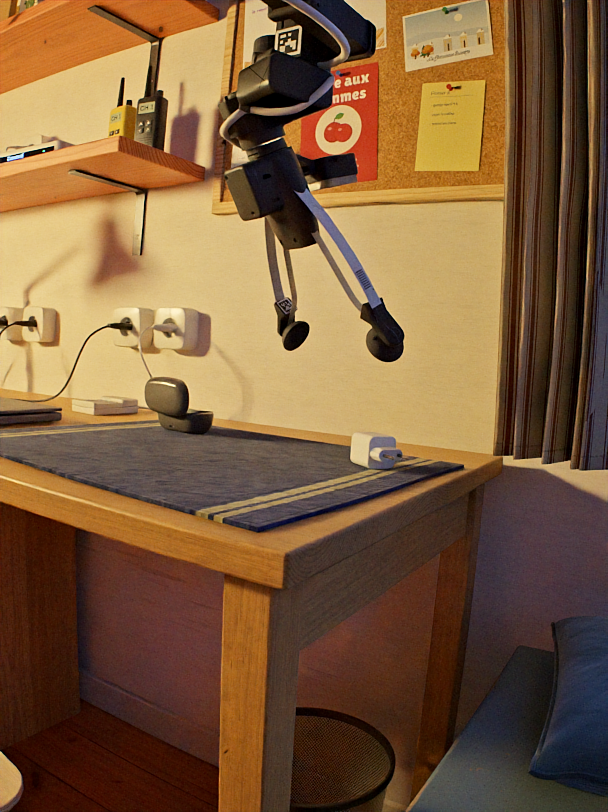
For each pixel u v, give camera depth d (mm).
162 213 1294
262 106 571
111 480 594
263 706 465
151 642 1357
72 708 1393
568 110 704
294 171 607
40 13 1155
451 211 991
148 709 1355
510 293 790
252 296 1187
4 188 1309
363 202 1049
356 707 1107
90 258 1408
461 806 511
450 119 970
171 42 1275
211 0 1218
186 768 1249
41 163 1145
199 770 1246
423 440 1030
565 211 718
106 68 1377
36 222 1509
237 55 1174
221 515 500
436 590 926
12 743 1245
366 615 1092
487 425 977
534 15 721
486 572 983
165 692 1345
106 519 519
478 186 949
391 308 1050
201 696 1292
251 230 1184
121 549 1389
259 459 761
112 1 1119
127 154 1059
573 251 740
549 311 777
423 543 751
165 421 947
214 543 462
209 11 1181
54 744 1273
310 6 438
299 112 583
